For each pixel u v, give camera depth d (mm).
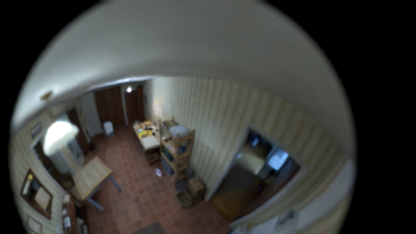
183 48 205
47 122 704
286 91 266
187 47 194
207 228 1791
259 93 729
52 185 737
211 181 1944
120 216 1753
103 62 203
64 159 1431
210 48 177
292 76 103
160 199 2276
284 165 1878
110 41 82
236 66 291
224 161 1510
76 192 1793
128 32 73
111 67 323
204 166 1993
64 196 952
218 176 1728
